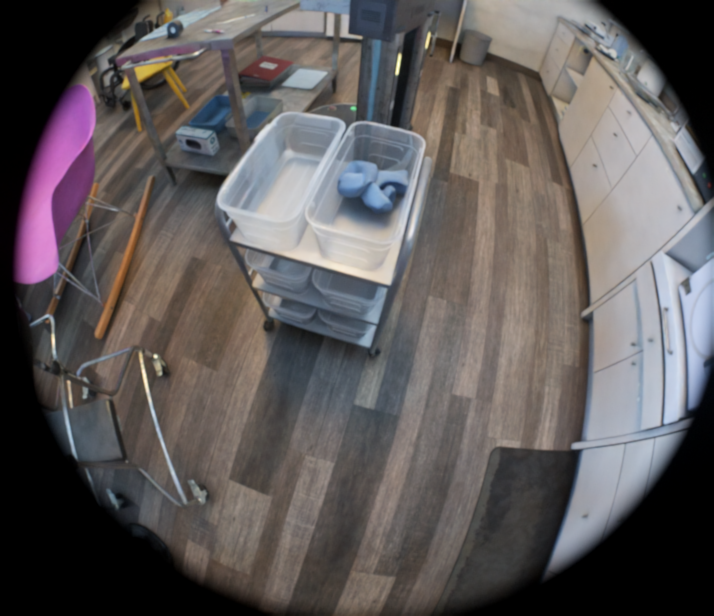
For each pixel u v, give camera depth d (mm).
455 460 1052
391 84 945
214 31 775
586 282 1489
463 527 908
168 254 1361
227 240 704
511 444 1085
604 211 1325
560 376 1233
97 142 1788
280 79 1811
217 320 1240
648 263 884
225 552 766
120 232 1396
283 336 1240
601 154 1383
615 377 967
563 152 2049
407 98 1309
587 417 1111
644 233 965
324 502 943
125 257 1282
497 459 1045
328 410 1120
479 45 2401
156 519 770
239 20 847
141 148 1729
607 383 1008
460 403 1165
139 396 1030
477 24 2426
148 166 1642
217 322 1236
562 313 1387
